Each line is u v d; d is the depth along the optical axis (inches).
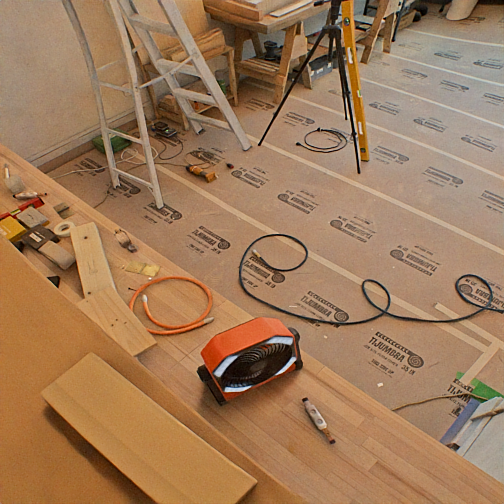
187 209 107.08
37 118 106.86
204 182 113.85
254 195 109.92
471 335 81.65
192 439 4.94
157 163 119.65
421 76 153.71
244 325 32.73
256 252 96.08
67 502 4.84
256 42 139.20
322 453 36.32
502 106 138.42
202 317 45.22
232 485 4.59
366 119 132.71
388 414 38.39
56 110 109.22
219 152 122.60
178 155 122.25
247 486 4.58
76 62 104.92
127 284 48.91
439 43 172.79
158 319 45.69
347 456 36.08
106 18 104.43
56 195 59.86
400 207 105.58
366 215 104.02
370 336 82.14
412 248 96.63
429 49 169.63
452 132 127.69
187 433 4.99
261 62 137.09
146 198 110.25
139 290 47.39
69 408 5.20
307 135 127.18
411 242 97.84
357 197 108.39
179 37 80.25
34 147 111.79
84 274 48.22
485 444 55.83
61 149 118.36
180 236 100.98
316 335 82.57
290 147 123.29
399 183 111.61
